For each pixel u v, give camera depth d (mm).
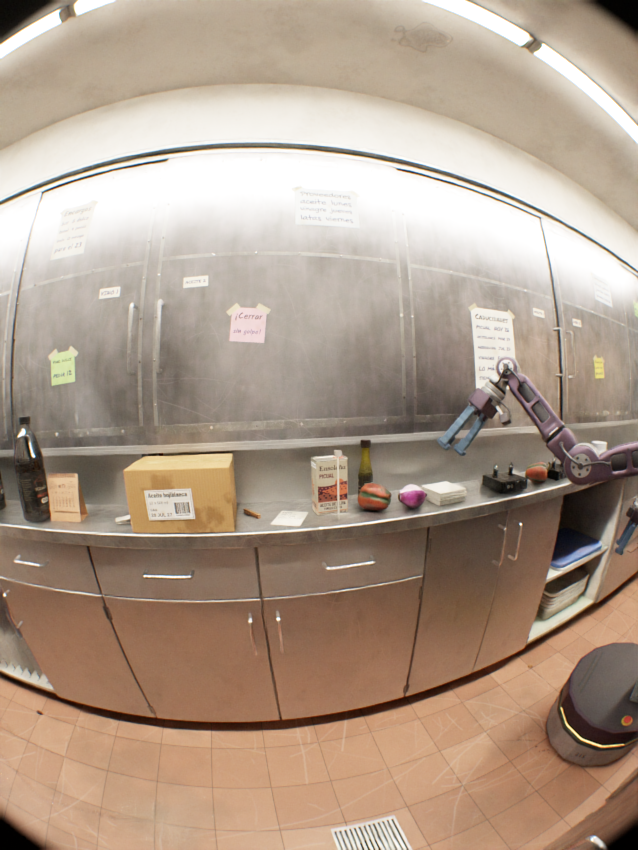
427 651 973
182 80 688
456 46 509
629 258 1318
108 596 738
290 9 393
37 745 426
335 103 879
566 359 1225
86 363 859
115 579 739
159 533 749
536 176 1100
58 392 843
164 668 787
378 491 916
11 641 730
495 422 1170
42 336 807
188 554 778
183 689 805
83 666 723
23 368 799
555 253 1177
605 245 1243
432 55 594
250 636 833
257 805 530
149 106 725
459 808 447
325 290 985
